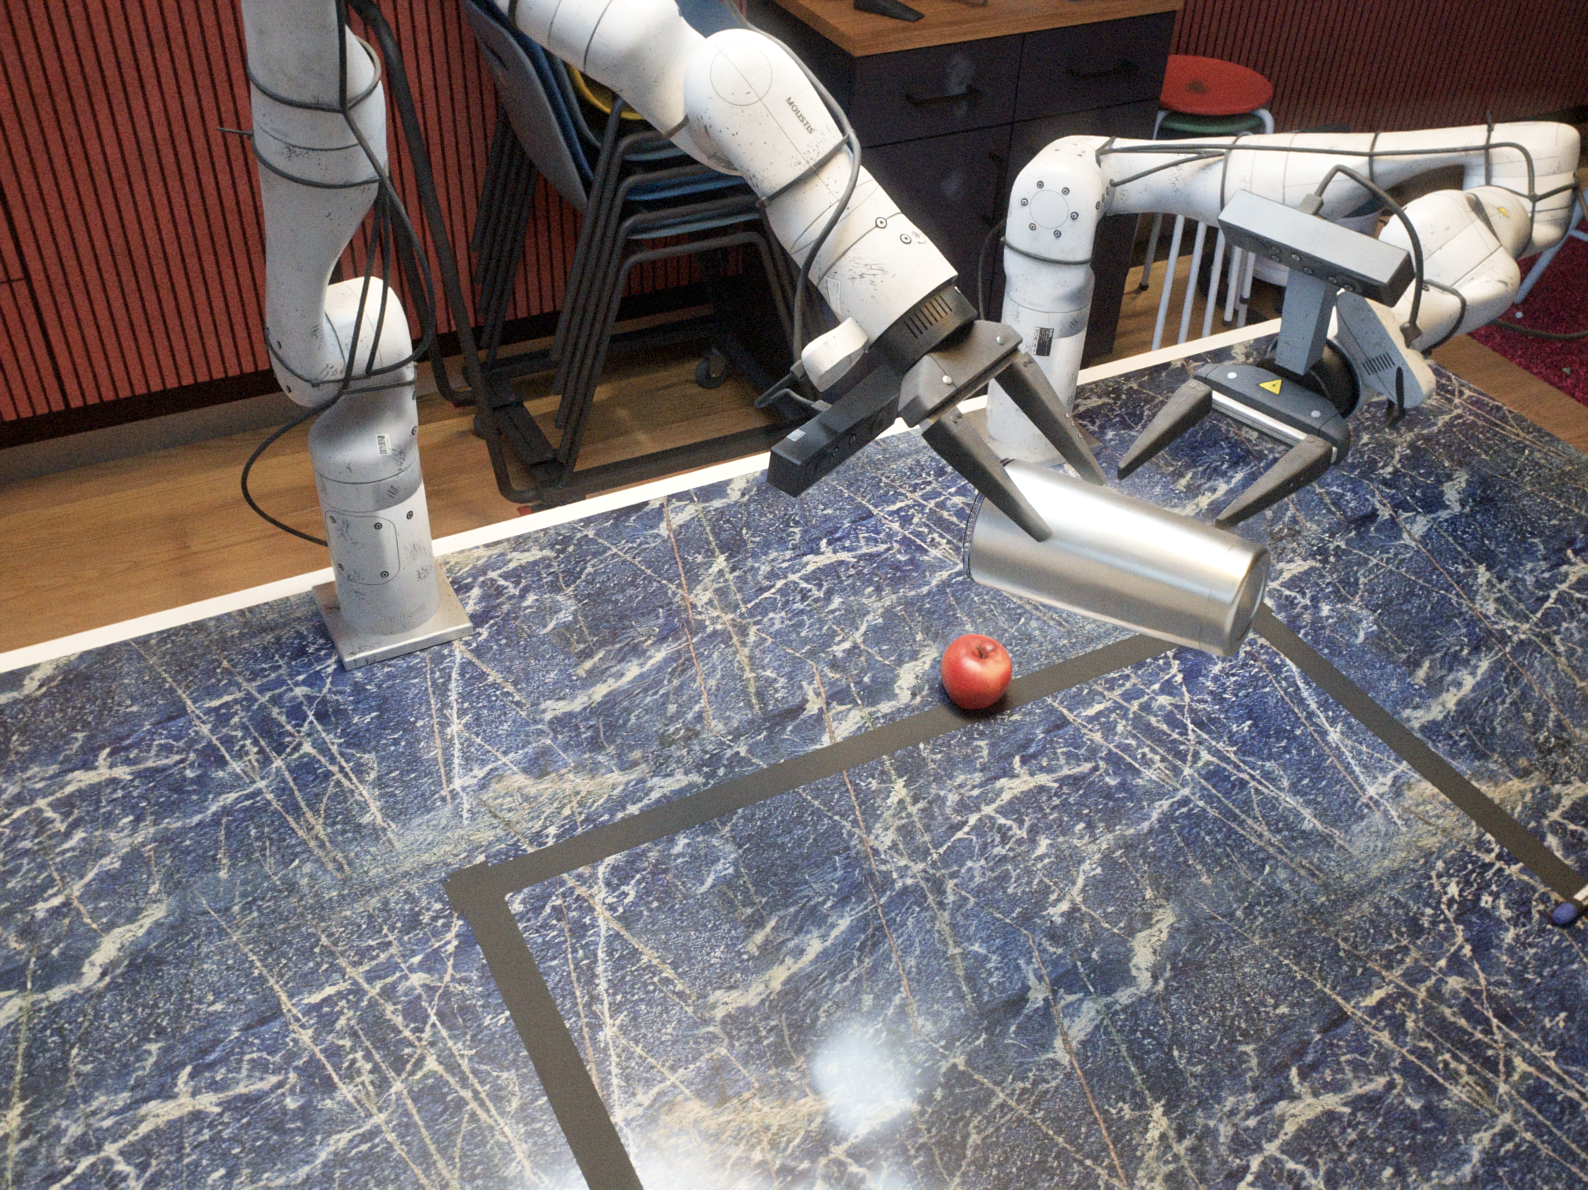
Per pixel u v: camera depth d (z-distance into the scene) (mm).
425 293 3020
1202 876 1238
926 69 2713
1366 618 1506
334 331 1224
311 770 1297
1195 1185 1025
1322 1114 1071
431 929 1170
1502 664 1458
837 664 1426
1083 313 1605
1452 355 3575
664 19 934
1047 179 1503
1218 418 1789
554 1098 1060
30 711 1341
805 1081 1077
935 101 2706
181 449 3095
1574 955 1188
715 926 1182
